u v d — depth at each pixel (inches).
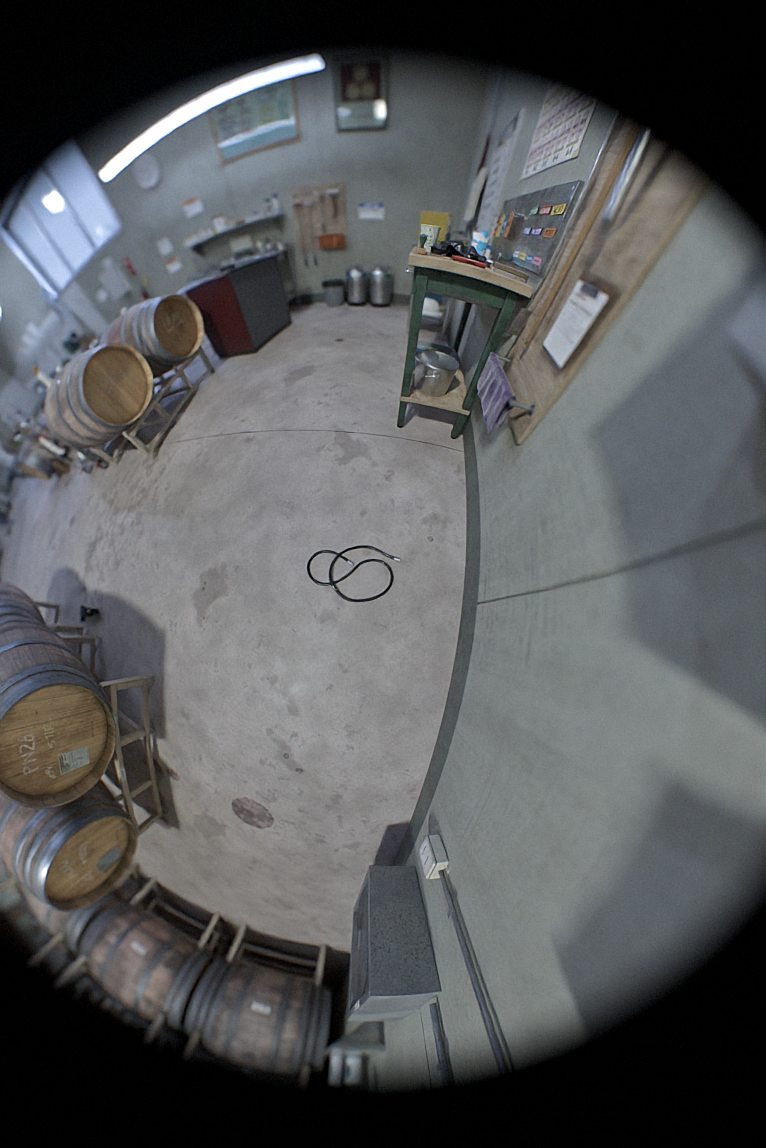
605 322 4.91
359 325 61.06
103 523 43.04
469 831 13.50
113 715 21.03
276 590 38.80
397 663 36.27
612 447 8.78
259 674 35.66
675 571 4.84
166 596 38.37
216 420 48.80
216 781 29.65
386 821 28.59
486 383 22.69
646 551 6.84
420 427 46.43
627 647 7.35
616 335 4.88
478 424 36.05
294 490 42.84
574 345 8.35
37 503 50.34
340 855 25.72
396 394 49.17
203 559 40.05
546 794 8.47
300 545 40.46
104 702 18.26
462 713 27.50
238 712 33.88
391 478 43.26
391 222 26.95
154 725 31.63
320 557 39.99
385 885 14.03
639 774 3.41
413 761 32.13
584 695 9.62
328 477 43.36
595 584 11.04
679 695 3.27
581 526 12.88
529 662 17.14
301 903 19.22
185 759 30.33
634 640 6.96
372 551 40.19
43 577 39.04
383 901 11.07
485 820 12.55
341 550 40.24
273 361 54.96
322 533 40.90
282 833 27.04
